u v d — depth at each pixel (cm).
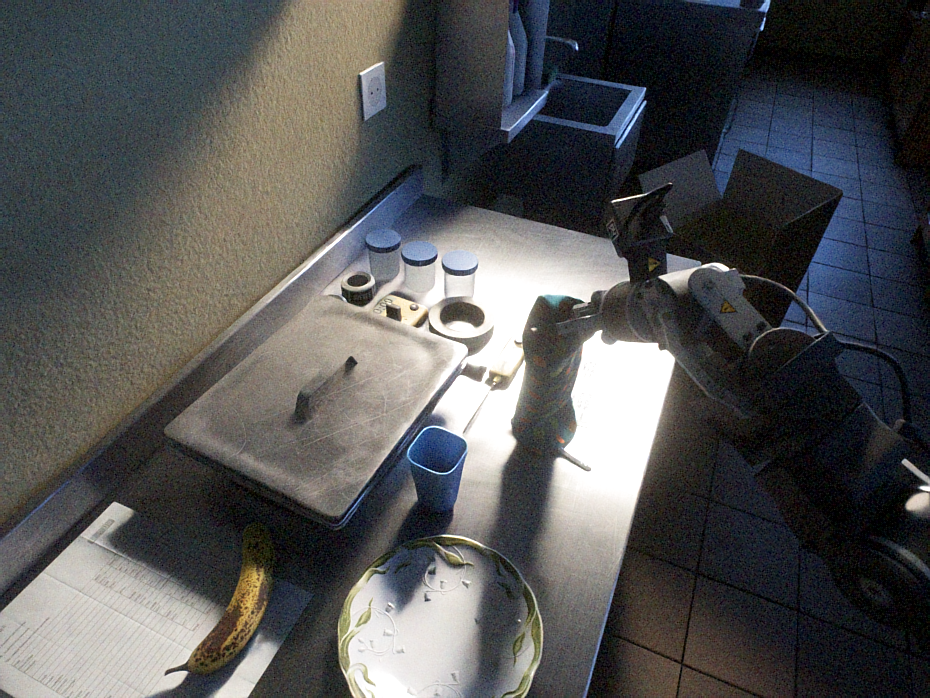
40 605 68.2
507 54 135.3
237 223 90.6
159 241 78.1
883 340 242.1
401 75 122.1
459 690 62.5
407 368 86.3
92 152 66.2
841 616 158.5
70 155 64.1
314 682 63.4
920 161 357.9
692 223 227.9
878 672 148.4
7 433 66.6
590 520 78.8
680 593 161.6
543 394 72.3
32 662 63.8
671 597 160.7
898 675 148.1
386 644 65.6
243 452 74.5
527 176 179.8
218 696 62.0
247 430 77.0
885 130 402.7
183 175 78.6
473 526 77.5
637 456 86.7
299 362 86.4
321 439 76.4
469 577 71.2
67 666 63.6
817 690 144.9
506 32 121.5
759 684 145.5
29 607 68.0
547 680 64.3
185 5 71.7
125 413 81.2
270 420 78.4
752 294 199.7
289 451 74.8
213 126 80.9
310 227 108.2
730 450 198.1
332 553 74.1
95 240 69.7
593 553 75.3
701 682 145.4
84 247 68.6
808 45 496.7
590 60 288.5
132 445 80.2
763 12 259.5
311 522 77.2
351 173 115.5
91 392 75.2
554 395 73.3
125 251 73.8
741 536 174.9
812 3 479.5
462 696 61.9
